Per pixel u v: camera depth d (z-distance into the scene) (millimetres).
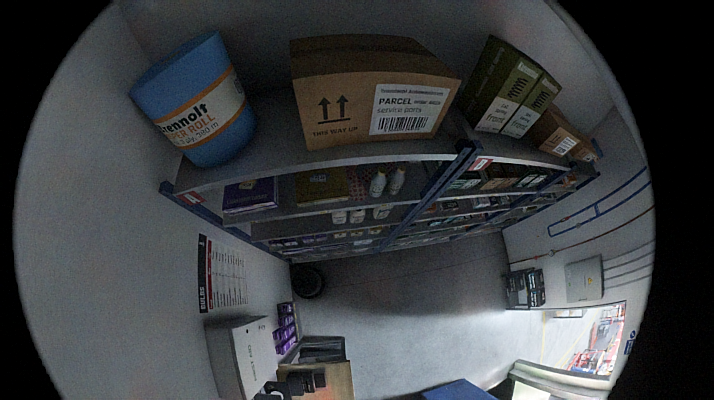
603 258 550
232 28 337
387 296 2242
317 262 2392
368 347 2067
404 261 2356
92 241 222
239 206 794
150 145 440
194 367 498
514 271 2106
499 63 291
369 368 1983
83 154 165
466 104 536
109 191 285
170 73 210
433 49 475
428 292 2227
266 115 589
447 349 1982
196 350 550
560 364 1417
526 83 283
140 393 210
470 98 501
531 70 225
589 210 764
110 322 227
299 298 2271
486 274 2237
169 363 388
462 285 2221
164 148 518
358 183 882
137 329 317
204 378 523
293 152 531
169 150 549
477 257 2317
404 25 391
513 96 356
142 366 274
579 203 908
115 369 173
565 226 1162
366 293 2264
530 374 1297
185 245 646
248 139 544
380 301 2228
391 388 1876
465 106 546
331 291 2286
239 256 1127
